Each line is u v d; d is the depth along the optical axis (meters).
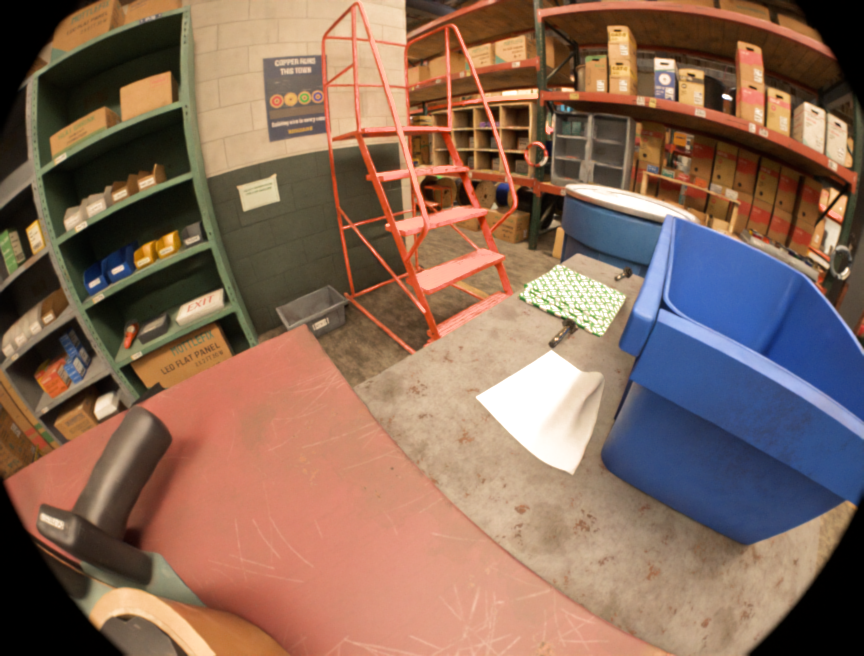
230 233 1.432
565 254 1.135
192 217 1.202
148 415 0.098
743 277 0.282
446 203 4.959
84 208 0.519
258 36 0.939
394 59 1.600
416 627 0.063
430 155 4.532
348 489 0.125
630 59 1.347
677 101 1.346
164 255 0.916
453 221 1.425
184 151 1.003
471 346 0.406
